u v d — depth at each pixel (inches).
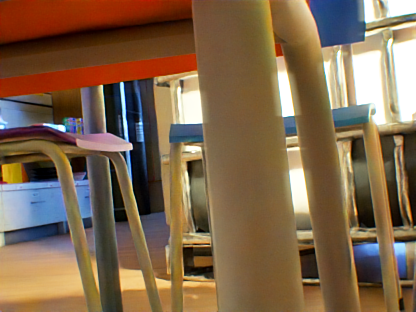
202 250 126.28
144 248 56.88
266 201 7.51
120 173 56.86
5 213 202.14
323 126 17.06
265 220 7.46
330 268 17.34
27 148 46.29
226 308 7.40
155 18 16.42
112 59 16.50
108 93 292.52
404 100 73.13
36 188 220.78
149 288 56.82
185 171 94.85
